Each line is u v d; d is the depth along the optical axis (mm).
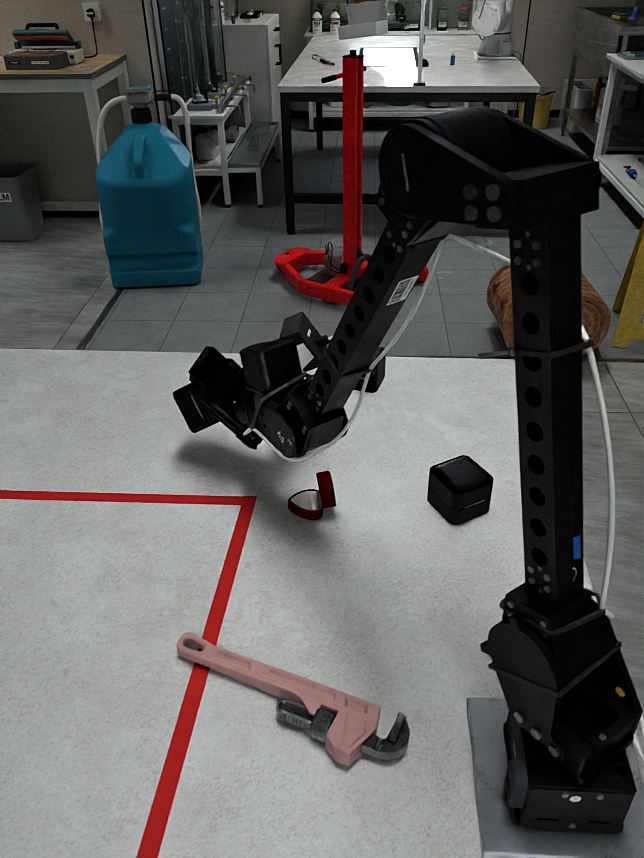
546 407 506
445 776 685
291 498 985
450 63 4107
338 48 4700
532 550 573
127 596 873
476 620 836
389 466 1073
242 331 3152
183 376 1293
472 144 492
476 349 2993
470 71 3936
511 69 3970
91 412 1202
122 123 4116
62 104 4072
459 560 914
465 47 4661
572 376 506
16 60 3494
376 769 691
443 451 1101
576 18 5972
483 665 786
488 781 668
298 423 815
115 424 1172
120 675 781
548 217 452
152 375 1297
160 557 926
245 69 5079
